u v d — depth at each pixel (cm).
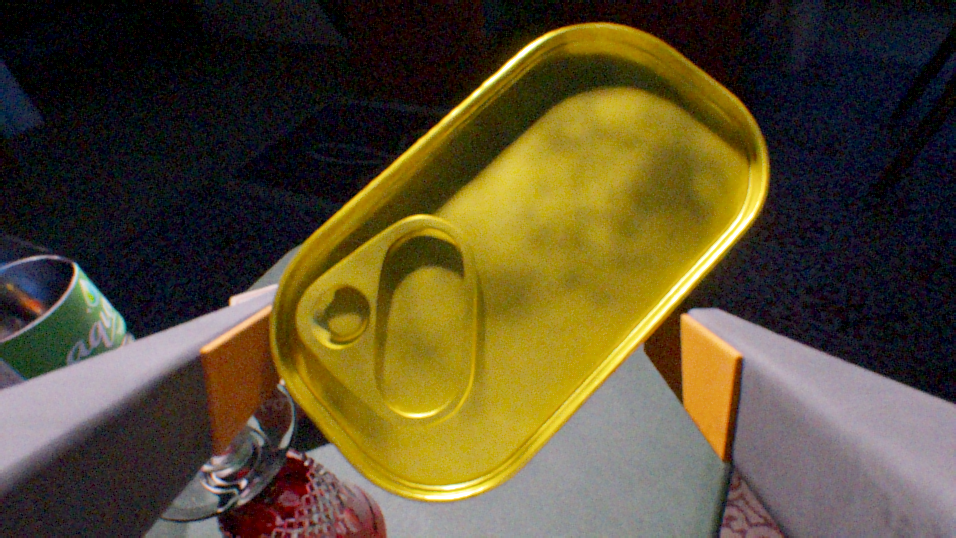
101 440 5.5
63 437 5.0
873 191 111.3
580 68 11.1
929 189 113.2
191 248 127.2
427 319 9.8
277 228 129.2
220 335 8.1
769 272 100.8
